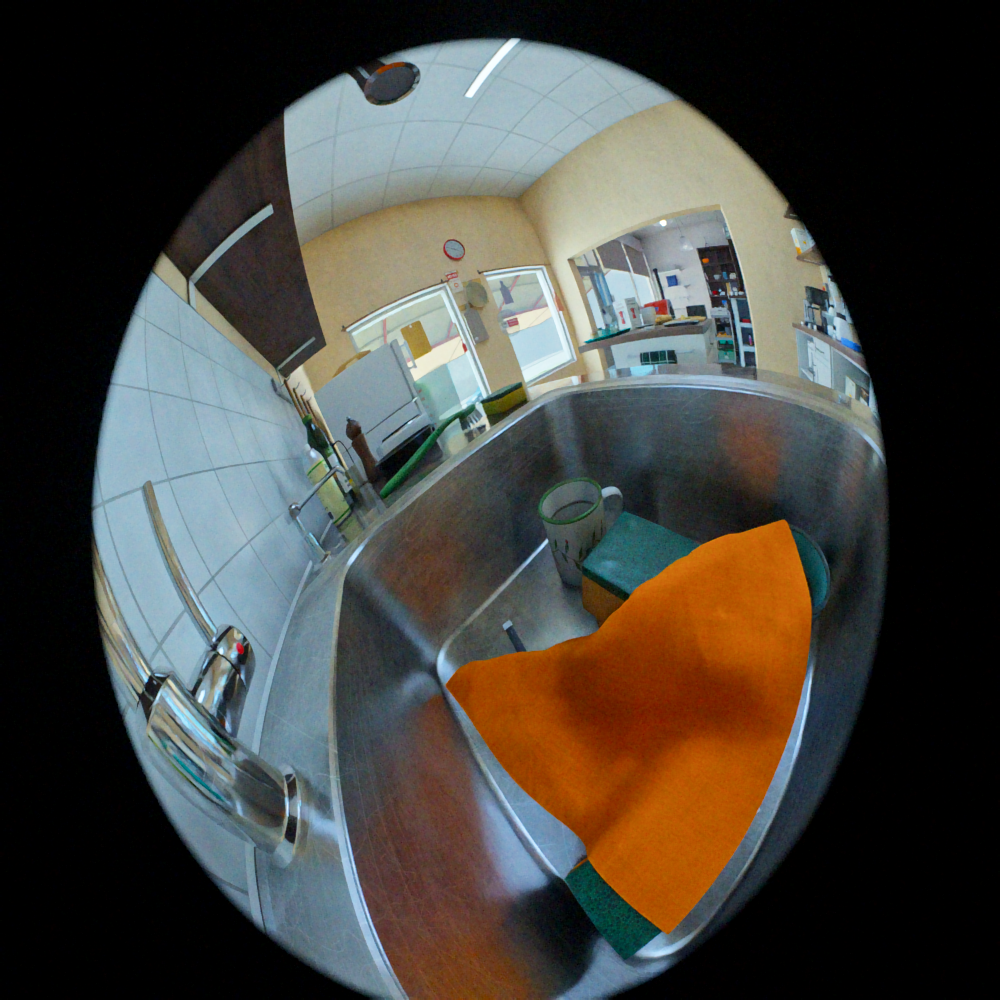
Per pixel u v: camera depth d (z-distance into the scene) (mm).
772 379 91
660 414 209
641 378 227
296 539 333
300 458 540
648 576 141
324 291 1299
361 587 232
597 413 291
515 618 304
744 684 62
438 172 1027
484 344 2316
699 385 152
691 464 199
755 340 856
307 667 118
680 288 3568
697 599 102
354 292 1470
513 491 341
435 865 52
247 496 211
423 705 189
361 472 792
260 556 202
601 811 103
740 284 1776
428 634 304
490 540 336
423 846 59
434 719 186
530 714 200
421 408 1346
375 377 1151
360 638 168
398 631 260
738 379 118
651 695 116
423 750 132
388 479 517
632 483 292
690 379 167
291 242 179
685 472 210
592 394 282
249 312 231
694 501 212
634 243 3418
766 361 836
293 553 301
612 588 151
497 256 2062
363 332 2727
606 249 2950
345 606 177
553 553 291
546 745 172
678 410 187
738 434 131
